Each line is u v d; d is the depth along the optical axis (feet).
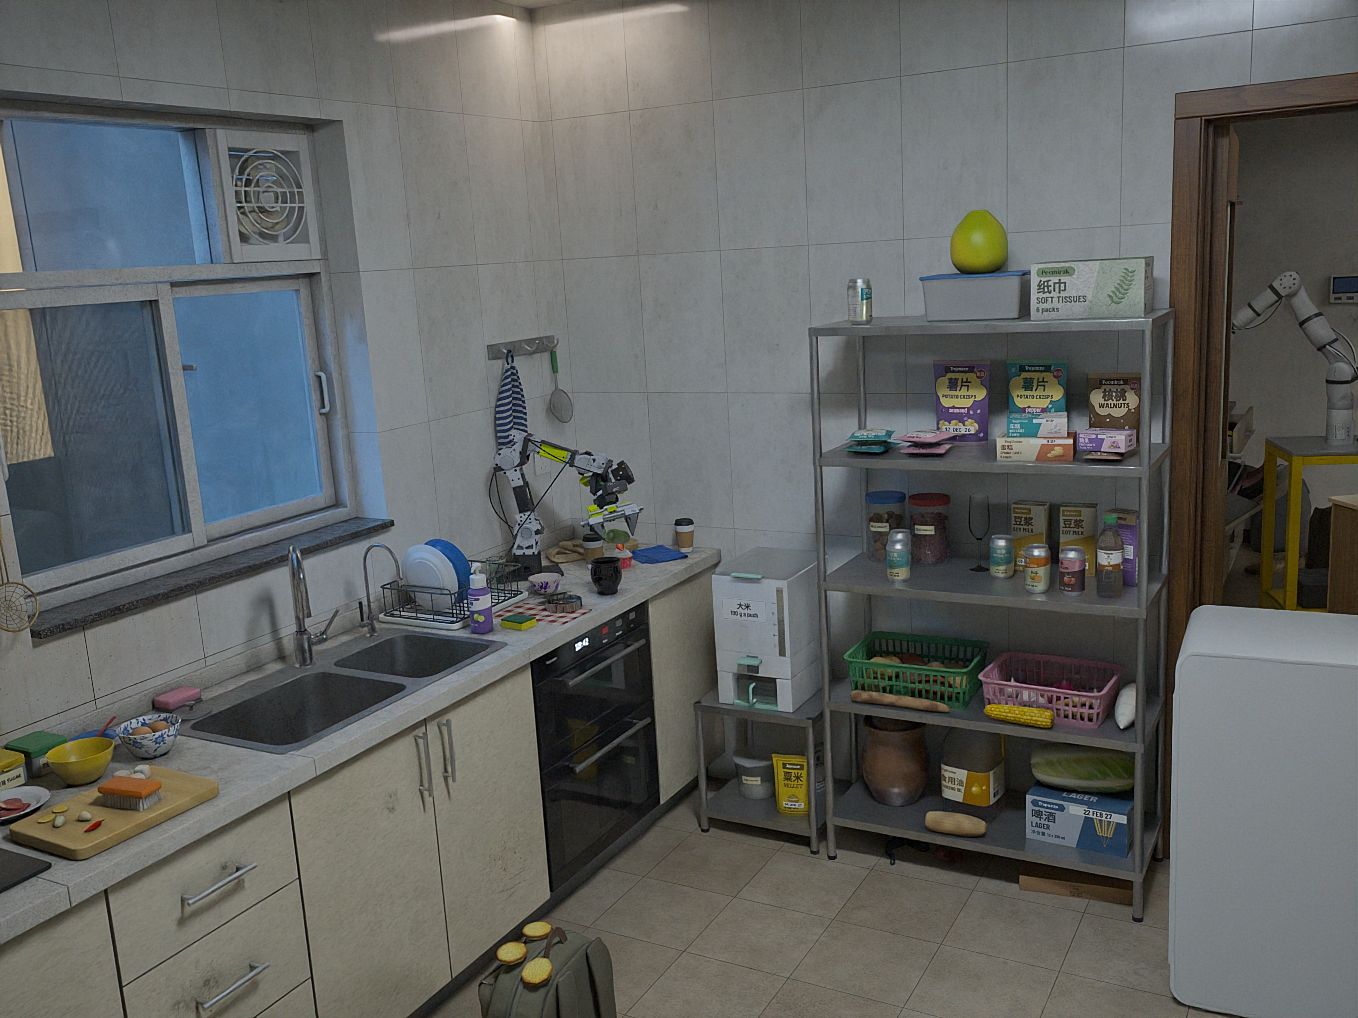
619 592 11.976
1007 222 11.317
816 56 11.858
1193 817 9.211
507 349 13.121
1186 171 10.484
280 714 9.860
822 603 11.602
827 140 11.976
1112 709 11.201
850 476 12.586
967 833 11.401
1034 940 10.573
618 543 12.171
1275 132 21.414
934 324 10.553
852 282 11.046
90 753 8.366
